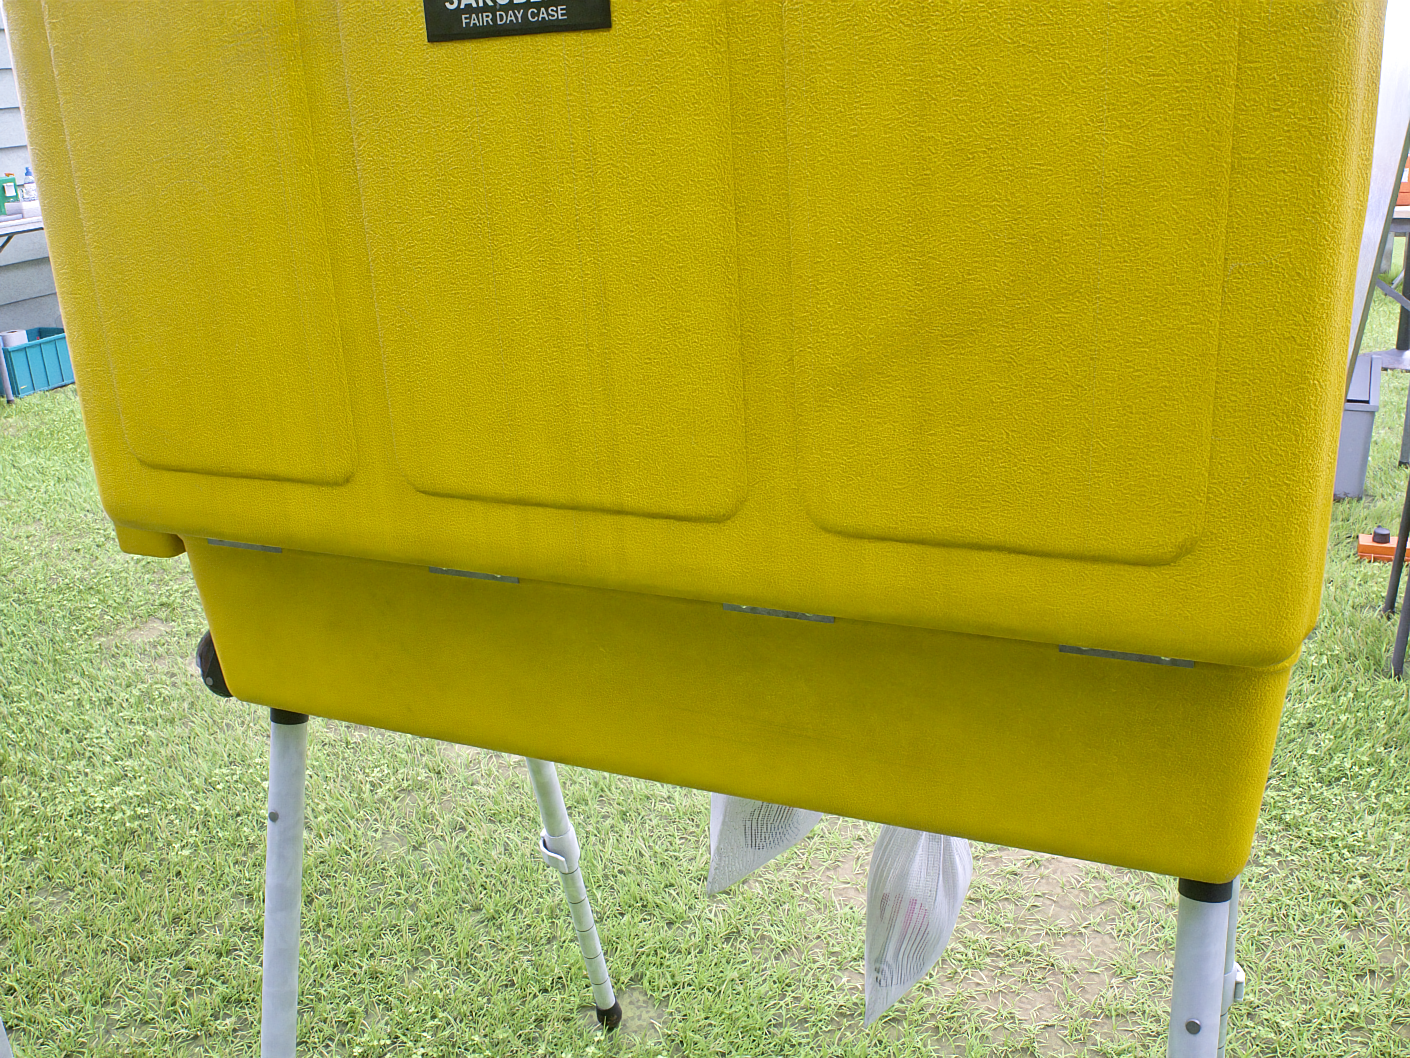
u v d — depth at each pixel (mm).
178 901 1895
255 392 737
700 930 1764
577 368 643
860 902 1811
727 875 1193
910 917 1225
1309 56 471
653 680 763
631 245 609
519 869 1933
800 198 568
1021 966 1661
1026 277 539
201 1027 1621
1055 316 539
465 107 620
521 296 643
